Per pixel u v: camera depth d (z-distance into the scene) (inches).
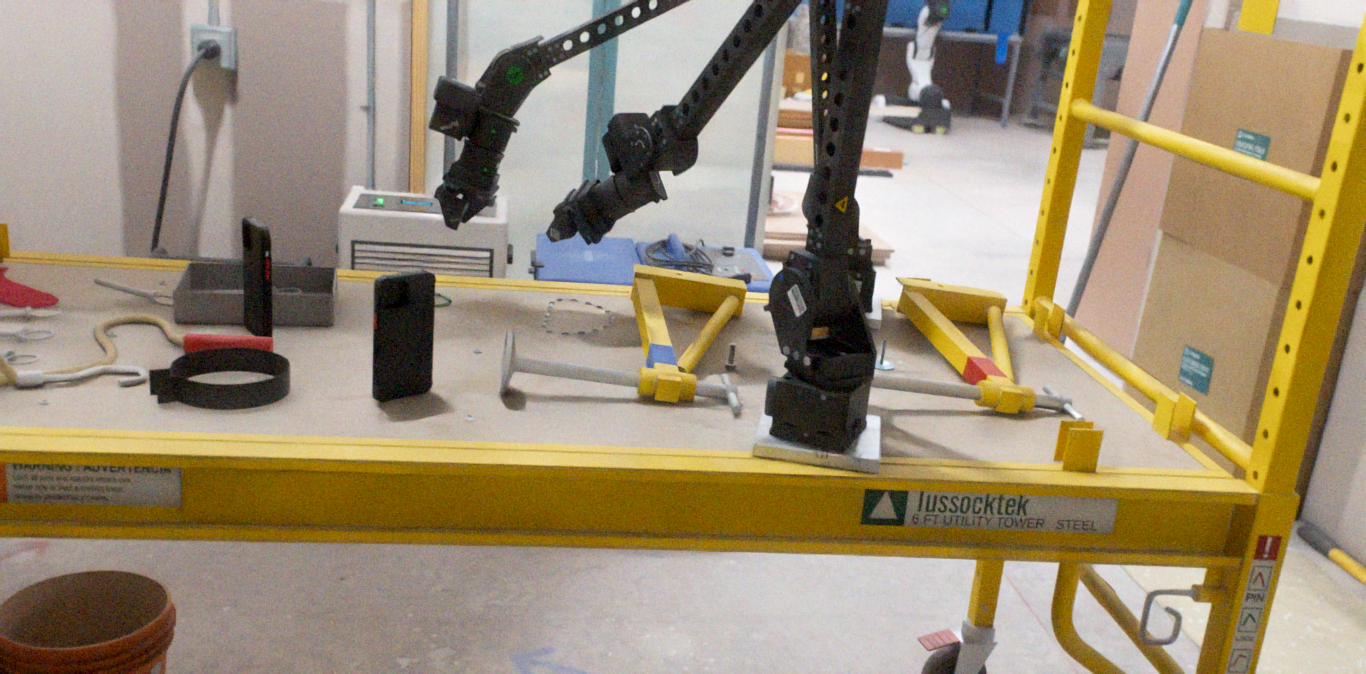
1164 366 143.43
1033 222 269.40
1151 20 167.56
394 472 53.11
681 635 99.53
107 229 135.44
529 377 64.00
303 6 130.57
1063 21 442.07
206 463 52.09
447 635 96.77
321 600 100.14
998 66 444.48
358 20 131.52
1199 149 65.10
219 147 134.01
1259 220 127.18
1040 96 415.42
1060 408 65.52
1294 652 105.97
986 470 57.53
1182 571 118.00
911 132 386.97
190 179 134.75
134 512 53.82
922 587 110.62
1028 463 58.83
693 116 63.89
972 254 235.89
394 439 55.05
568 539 54.98
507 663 93.85
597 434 57.62
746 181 144.06
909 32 400.99
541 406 60.33
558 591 104.34
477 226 119.67
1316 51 120.00
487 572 106.37
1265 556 58.85
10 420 53.78
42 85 130.30
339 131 134.81
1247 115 130.13
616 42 137.53
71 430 53.23
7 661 76.13
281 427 55.38
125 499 53.58
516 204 141.85
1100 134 417.49
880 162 318.88
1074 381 71.13
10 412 54.56
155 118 132.47
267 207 136.50
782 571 111.00
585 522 56.30
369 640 95.31
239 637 94.41
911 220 261.06
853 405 56.44
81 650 75.15
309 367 62.68
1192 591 60.03
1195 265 138.31
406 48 132.91
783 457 56.36
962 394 64.30
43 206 134.00
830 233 56.06
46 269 74.20
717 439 58.30
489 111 71.40
